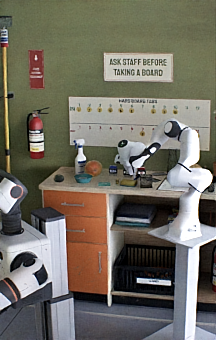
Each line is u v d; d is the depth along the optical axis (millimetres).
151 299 4095
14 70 4368
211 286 4148
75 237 4031
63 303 2353
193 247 3176
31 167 4542
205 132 4136
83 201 3946
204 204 4260
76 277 4110
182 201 3314
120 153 3777
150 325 3858
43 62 4294
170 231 3325
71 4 4135
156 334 3717
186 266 3392
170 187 3878
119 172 4282
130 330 3799
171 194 3785
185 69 4068
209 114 4096
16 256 2108
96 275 4068
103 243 4012
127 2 4039
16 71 4367
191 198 3288
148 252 4409
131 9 4045
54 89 4333
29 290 2014
